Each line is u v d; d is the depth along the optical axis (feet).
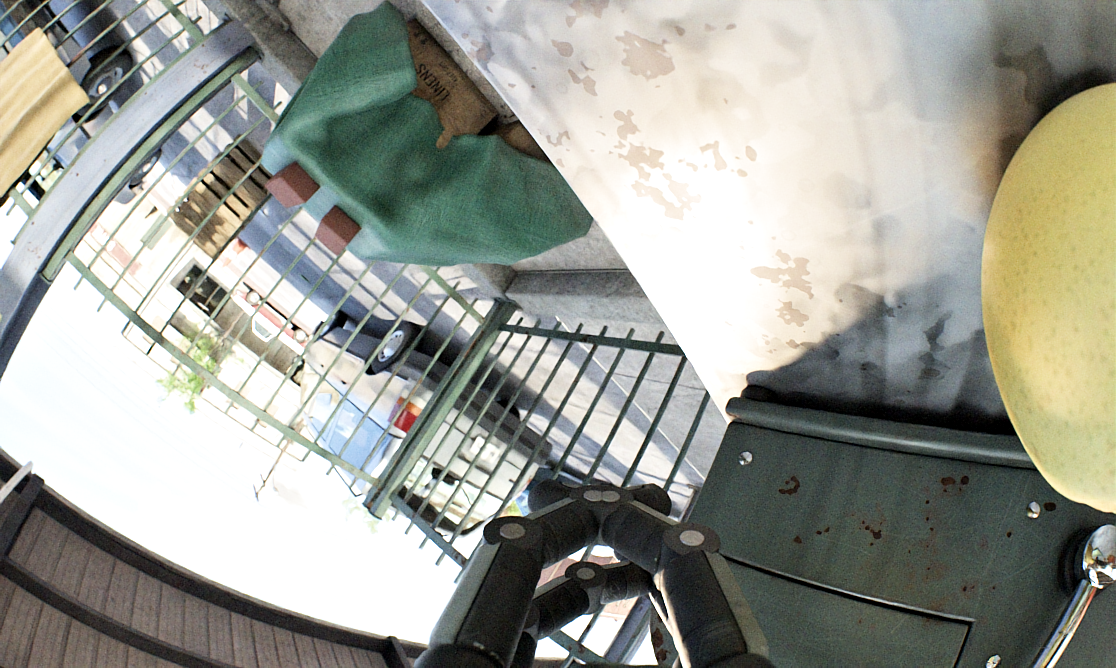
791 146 0.326
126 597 7.506
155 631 7.459
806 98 0.280
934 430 0.447
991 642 0.220
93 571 7.063
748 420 0.689
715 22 0.270
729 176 0.396
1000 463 0.358
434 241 3.561
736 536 0.581
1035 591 0.213
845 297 0.429
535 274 6.575
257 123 4.380
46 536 6.160
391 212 3.308
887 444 0.500
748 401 0.696
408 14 3.352
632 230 0.551
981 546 0.316
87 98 2.697
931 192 0.265
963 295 0.312
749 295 0.529
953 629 0.275
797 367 0.596
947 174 0.242
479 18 0.373
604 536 0.412
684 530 0.370
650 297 0.662
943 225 0.278
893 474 0.478
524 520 0.394
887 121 0.249
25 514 5.811
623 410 4.313
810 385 0.615
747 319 0.573
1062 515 0.239
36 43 1.942
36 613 3.885
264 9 3.890
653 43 0.316
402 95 2.951
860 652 0.345
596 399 4.626
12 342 2.610
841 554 0.458
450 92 3.678
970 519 0.352
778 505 0.572
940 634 0.284
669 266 0.573
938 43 0.173
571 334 5.558
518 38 0.377
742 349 0.642
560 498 0.453
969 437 0.399
